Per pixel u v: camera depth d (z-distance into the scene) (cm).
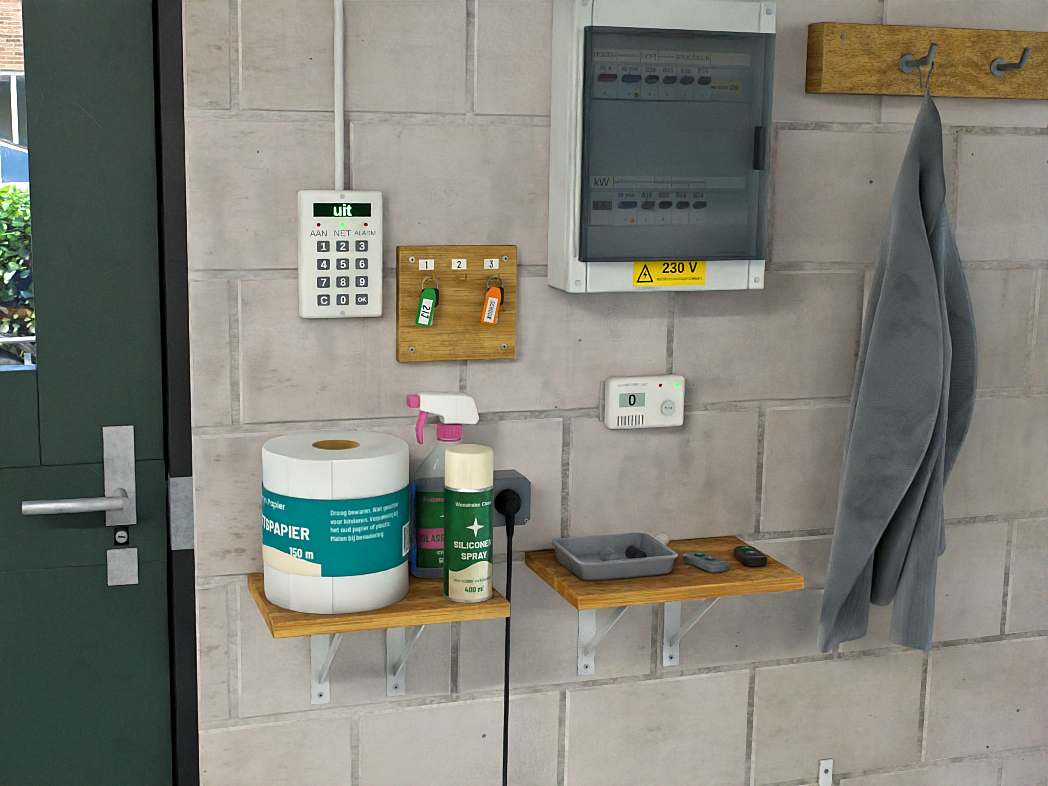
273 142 193.9
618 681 225.2
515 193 205.9
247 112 192.7
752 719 234.2
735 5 201.8
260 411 199.5
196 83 189.4
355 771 213.7
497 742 219.7
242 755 207.1
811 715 237.1
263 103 192.6
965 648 244.7
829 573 219.9
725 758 233.2
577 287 201.4
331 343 201.0
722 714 231.7
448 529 191.2
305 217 194.3
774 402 225.6
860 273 226.6
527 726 220.8
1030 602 247.5
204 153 191.3
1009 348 237.4
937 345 211.2
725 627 229.1
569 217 199.7
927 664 243.5
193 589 201.2
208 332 195.4
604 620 222.0
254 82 191.8
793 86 216.9
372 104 197.3
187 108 190.0
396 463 187.9
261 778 208.6
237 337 197.3
